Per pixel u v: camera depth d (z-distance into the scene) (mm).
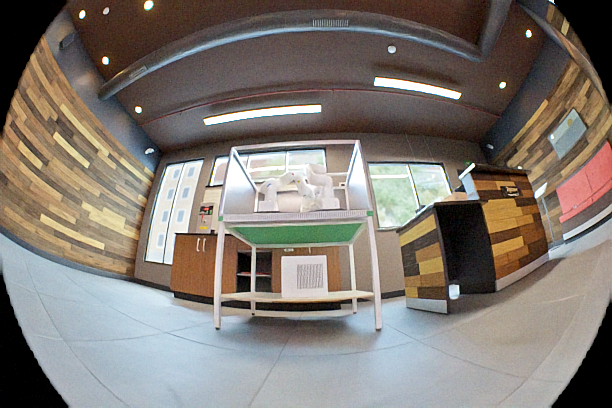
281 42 1917
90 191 1686
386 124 3353
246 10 1423
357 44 1942
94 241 1714
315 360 581
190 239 2220
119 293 1135
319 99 2864
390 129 3473
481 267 1152
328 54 2112
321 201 1248
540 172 1728
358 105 2967
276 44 1939
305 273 1262
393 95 2709
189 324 911
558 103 868
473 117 2828
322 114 3171
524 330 255
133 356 298
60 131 885
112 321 472
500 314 509
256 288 2512
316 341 832
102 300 691
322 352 668
